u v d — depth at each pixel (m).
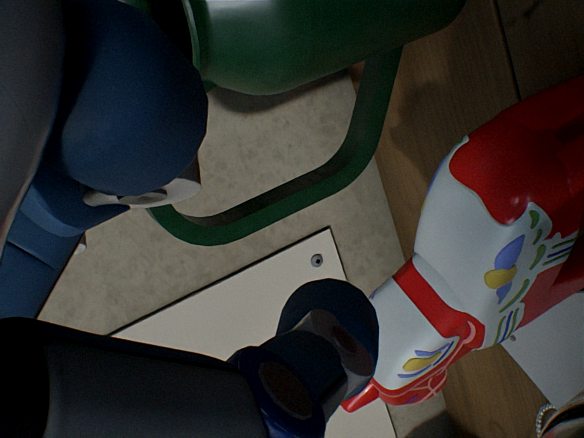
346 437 0.545
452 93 0.420
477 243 0.286
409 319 0.313
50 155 0.095
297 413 0.126
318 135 0.507
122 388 0.101
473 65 0.395
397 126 0.480
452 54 0.406
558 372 0.416
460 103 0.417
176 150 0.103
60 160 0.095
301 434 0.123
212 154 0.481
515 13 0.354
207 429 0.111
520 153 0.283
